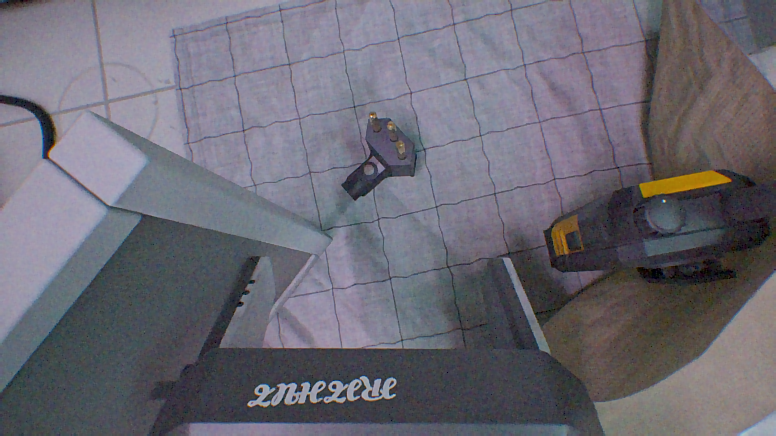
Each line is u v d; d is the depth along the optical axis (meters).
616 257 0.184
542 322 0.282
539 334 0.145
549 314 0.282
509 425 0.107
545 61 0.301
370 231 0.298
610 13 0.301
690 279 0.173
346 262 0.297
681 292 0.206
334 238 0.299
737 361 0.270
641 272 0.211
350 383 0.115
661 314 0.202
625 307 0.223
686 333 0.173
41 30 0.338
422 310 0.289
